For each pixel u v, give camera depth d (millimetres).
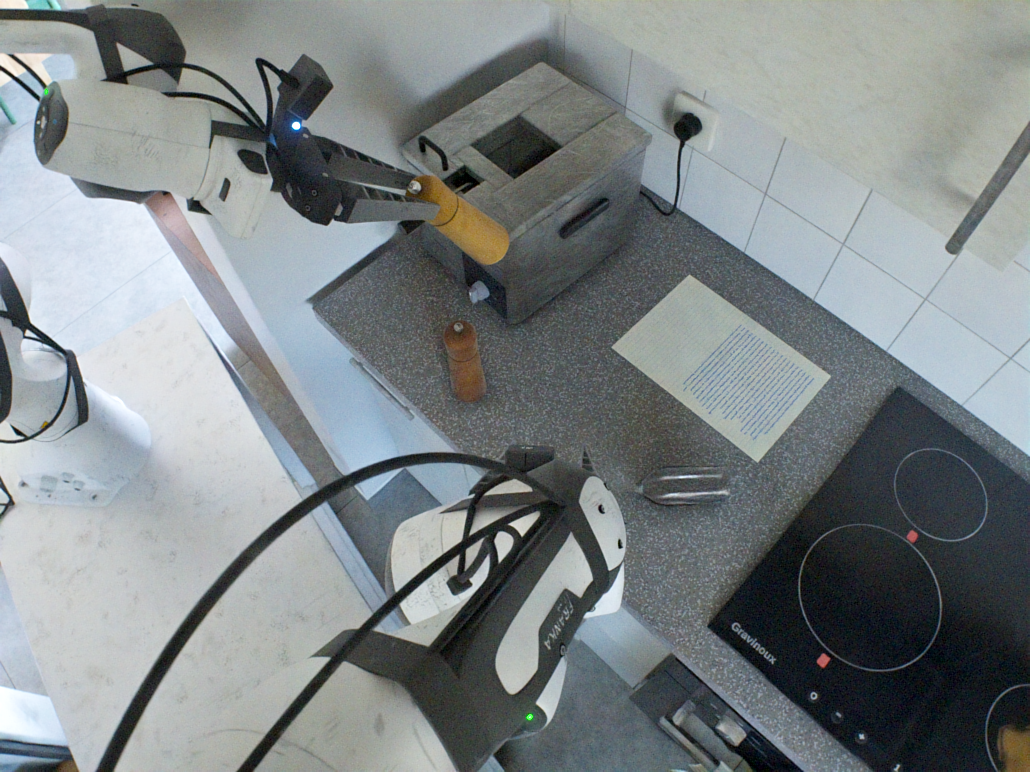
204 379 1129
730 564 1003
